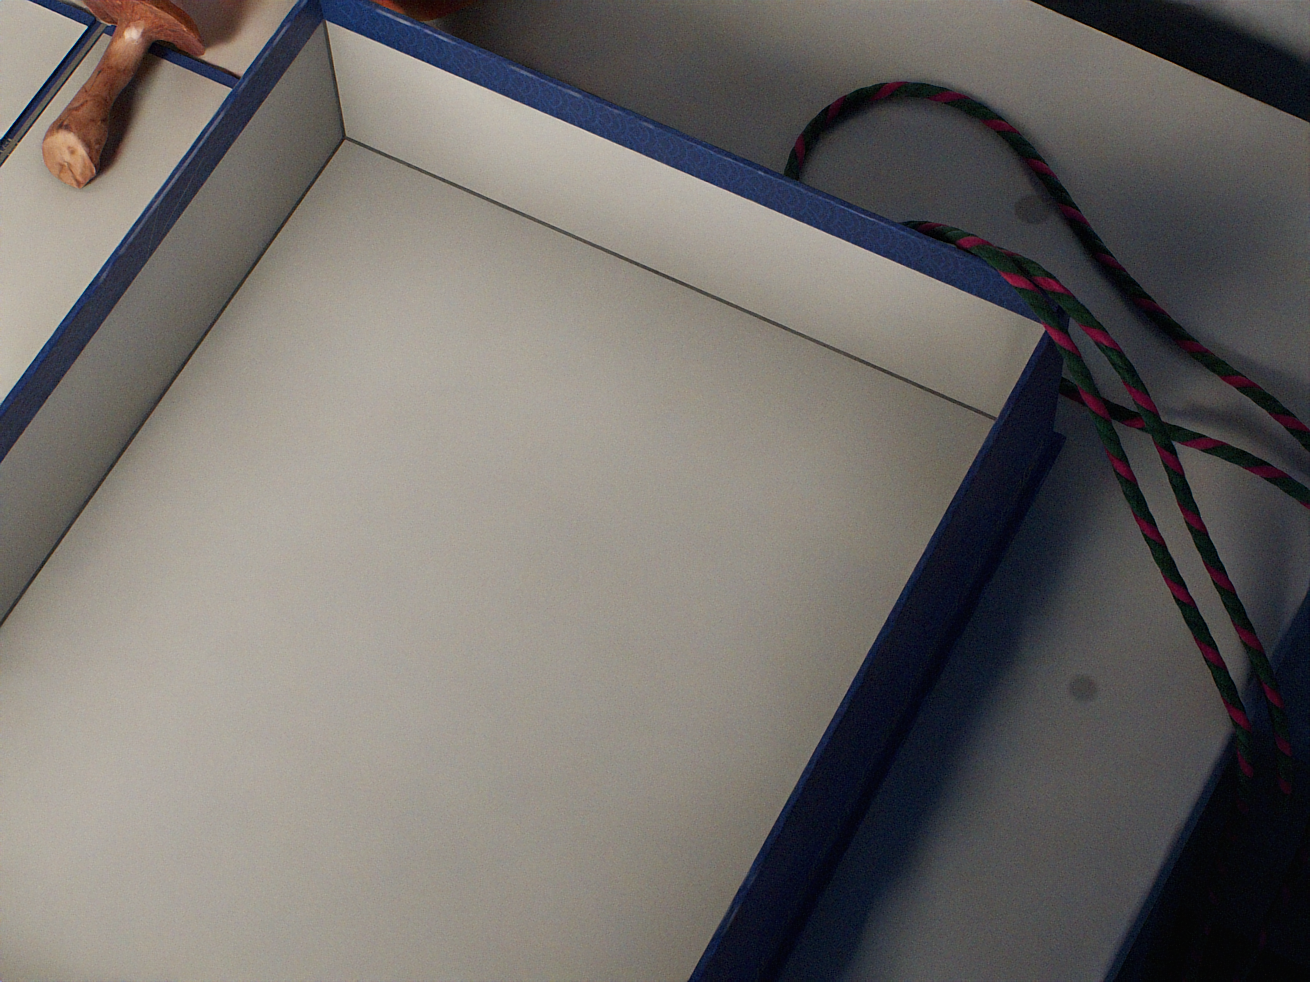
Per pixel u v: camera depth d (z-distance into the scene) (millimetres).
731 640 811
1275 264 878
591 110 819
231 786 789
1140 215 885
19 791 787
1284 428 851
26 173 881
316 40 845
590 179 845
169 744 794
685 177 824
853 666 808
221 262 846
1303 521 837
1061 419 851
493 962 767
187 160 804
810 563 823
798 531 828
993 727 806
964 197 886
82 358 793
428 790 789
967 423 845
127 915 771
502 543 824
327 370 849
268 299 859
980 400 842
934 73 907
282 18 912
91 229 872
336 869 778
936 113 901
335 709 800
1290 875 1003
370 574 819
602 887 777
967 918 780
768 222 822
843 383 850
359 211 874
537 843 783
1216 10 967
